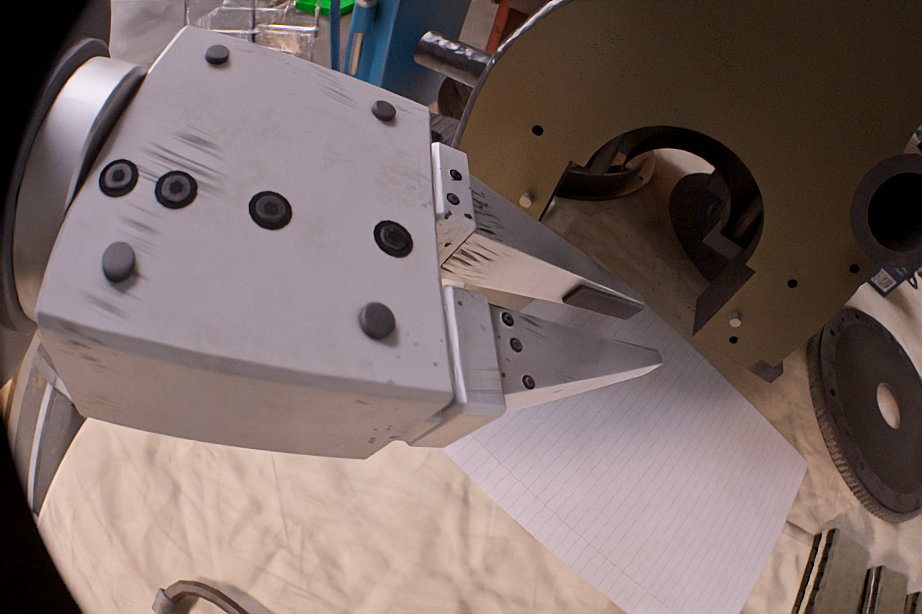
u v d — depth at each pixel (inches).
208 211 2.29
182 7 62.35
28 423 20.60
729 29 6.08
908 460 16.66
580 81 7.43
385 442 3.53
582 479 11.94
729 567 11.83
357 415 2.90
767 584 11.88
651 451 13.15
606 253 16.92
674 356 15.46
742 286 9.16
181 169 2.22
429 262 3.43
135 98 2.04
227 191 2.45
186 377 2.00
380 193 3.41
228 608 6.53
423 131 4.16
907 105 5.68
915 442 17.56
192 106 2.43
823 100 6.28
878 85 5.71
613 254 17.03
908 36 4.91
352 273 2.90
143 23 55.66
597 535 11.22
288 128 3.03
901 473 16.01
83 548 5.23
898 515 14.72
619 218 18.27
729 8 5.85
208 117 2.51
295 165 2.94
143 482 7.33
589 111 7.76
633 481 12.42
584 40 6.91
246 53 2.99
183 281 2.01
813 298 8.77
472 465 11.14
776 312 9.29
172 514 7.36
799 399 16.73
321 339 2.53
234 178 2.52
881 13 4.88
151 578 6.15
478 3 96.33
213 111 2.56
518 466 11.54
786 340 9.66
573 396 13.25
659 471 12.87
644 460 12.91
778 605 11.56
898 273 23.07
